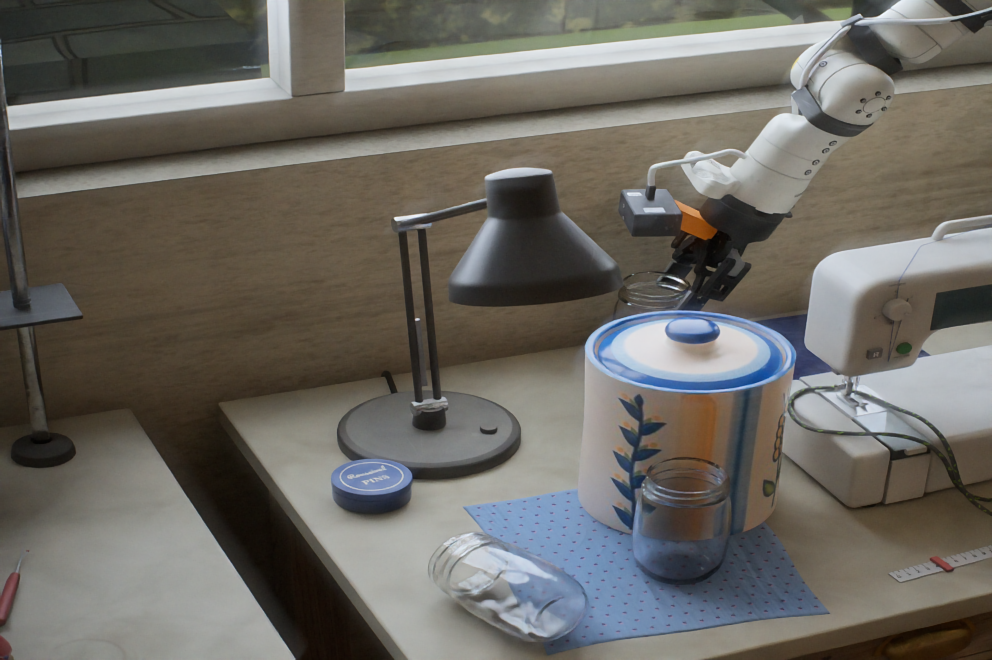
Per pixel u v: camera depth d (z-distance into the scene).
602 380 1.817
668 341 1.844
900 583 1.828
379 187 2.080
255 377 2.151
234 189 2.012
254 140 2.063
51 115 1.984
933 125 2.332
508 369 2.180
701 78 2.244
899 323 1.881
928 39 1.980
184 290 2.055
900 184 2.363
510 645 1.718
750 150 2.052
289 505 1.922
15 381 2.033
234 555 2.277
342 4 2.017
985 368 2.063
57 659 1.668
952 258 1.893
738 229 2.064
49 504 1.891
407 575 1.810
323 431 2.041
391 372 2.220
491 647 1.714
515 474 1.980
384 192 2.085
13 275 1.847
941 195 2.399
